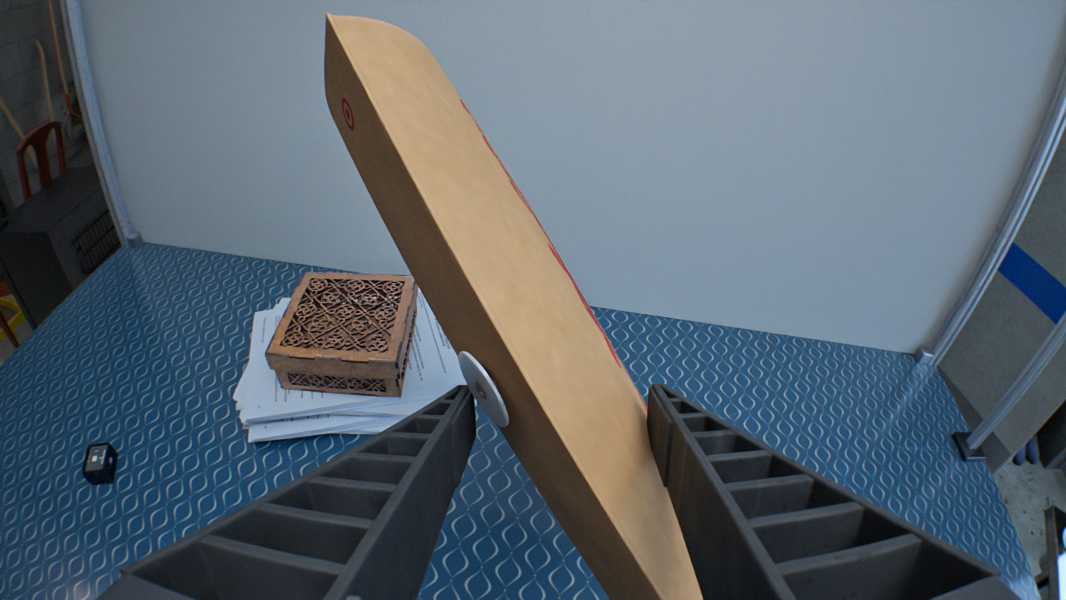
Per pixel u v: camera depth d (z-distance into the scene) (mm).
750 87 571
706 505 84
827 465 589
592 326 155
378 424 584
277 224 804
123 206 813
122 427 515
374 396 575
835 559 54
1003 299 1158
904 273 695
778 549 67
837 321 778
